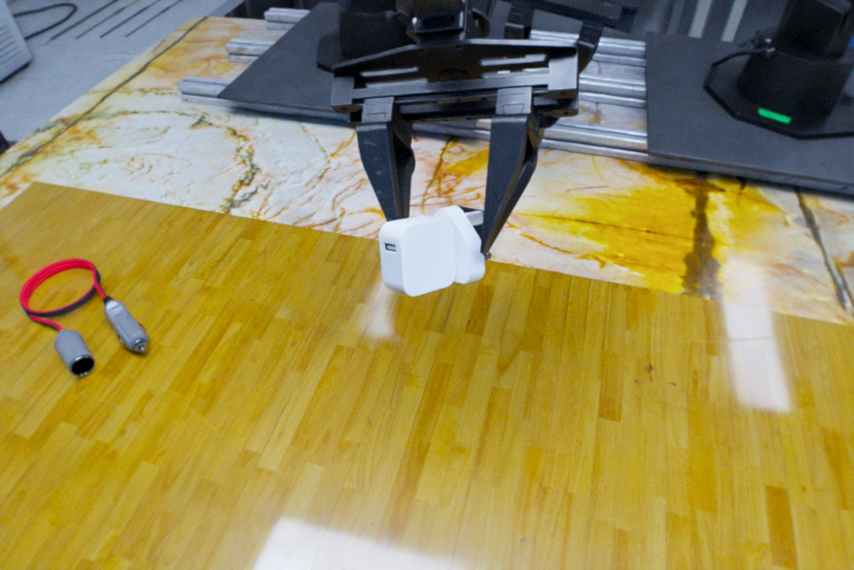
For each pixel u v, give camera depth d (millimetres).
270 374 489
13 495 413
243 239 614
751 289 551
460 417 456
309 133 769
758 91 709
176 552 384
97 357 505
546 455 431
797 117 695
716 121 706
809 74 658
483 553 381
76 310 546
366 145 322
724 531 386
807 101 678
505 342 508
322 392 475
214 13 1313
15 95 1036
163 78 903
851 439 431
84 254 603
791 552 374
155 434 449
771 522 389
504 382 478
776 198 652
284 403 468
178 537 391
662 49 858
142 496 413
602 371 484
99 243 615
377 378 484
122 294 560
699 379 475
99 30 1247
